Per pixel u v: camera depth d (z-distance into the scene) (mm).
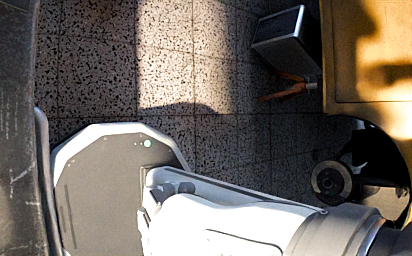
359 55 1121
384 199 1329
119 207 788
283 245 102
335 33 1216
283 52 1445
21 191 130
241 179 1491
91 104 961
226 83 1404
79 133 770
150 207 151
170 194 188
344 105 1191
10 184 126
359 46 1117
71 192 697
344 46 1176
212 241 115
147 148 845
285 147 1766
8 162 126
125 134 798
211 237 116
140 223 169
